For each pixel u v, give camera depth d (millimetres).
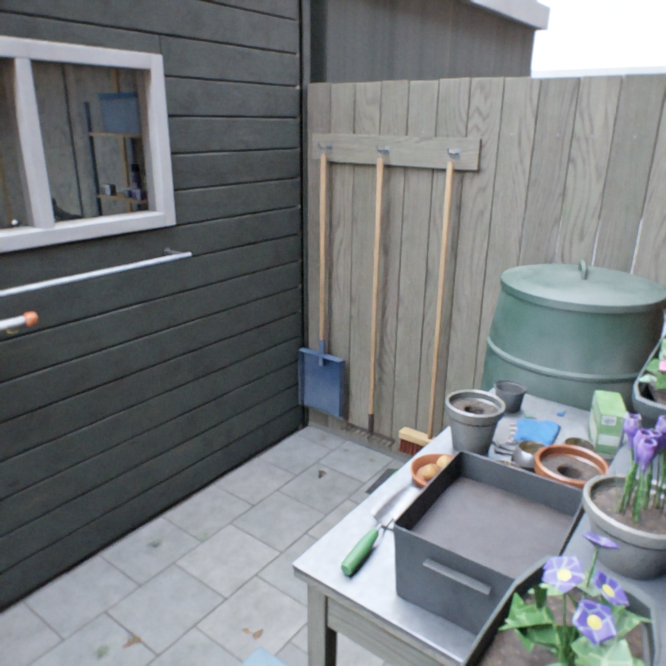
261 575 2214
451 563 912
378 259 2617
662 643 650
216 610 2053
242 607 2067
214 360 2592
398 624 954
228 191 2447
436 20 3541
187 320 2417
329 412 3077
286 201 2752
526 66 4825
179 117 2178
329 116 2662
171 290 2316
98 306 2070
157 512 2536
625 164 1996
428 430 2694
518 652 511
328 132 2688
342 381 2942
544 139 2132
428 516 1068
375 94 2493
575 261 2181
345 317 2924
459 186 2376
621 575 747
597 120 2011
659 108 1894
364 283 2797
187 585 2160
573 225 2151
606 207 2068
